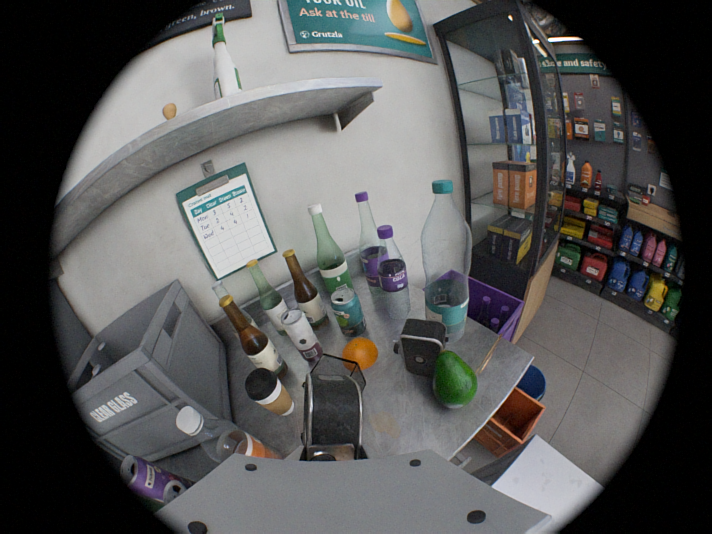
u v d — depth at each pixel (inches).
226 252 19.22
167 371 8.81
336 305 17.63
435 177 32.03
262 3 8.86
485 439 28.36
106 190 7.28
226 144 15.92
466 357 14.98
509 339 31.54
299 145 20.03
